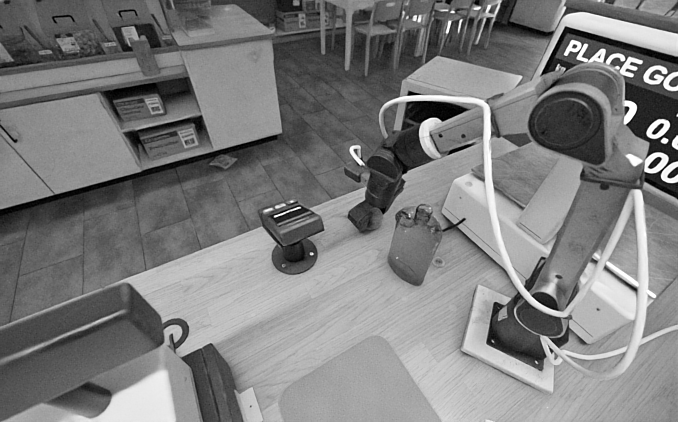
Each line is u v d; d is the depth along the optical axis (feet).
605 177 0.948
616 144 0.889
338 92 10.821
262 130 7.899
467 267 2.084
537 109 0.922
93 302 0.672
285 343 1.690
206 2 6.852
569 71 1.017
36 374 0.636
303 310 1.831
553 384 1.581
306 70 12.171
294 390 1.521
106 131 6.034
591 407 1.512
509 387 1.565
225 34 6.306
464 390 1.550
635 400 1.539
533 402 1.520
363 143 8.536
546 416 1.479
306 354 1.652
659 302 1.936
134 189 6.927
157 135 6.830
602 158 0.875
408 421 1.443
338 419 1.440
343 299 1.889
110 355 0.717
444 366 1.628
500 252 0.950
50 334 0.621
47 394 0.692
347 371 1.590
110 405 0.906
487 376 1.599
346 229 2.298
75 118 5.640
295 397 1.500
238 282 1.953
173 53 6.140
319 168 7.671
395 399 1.506
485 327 1.741
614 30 1.146
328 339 1.712
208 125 7.083
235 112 7.215
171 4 11.544
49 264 5.462
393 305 1.870
